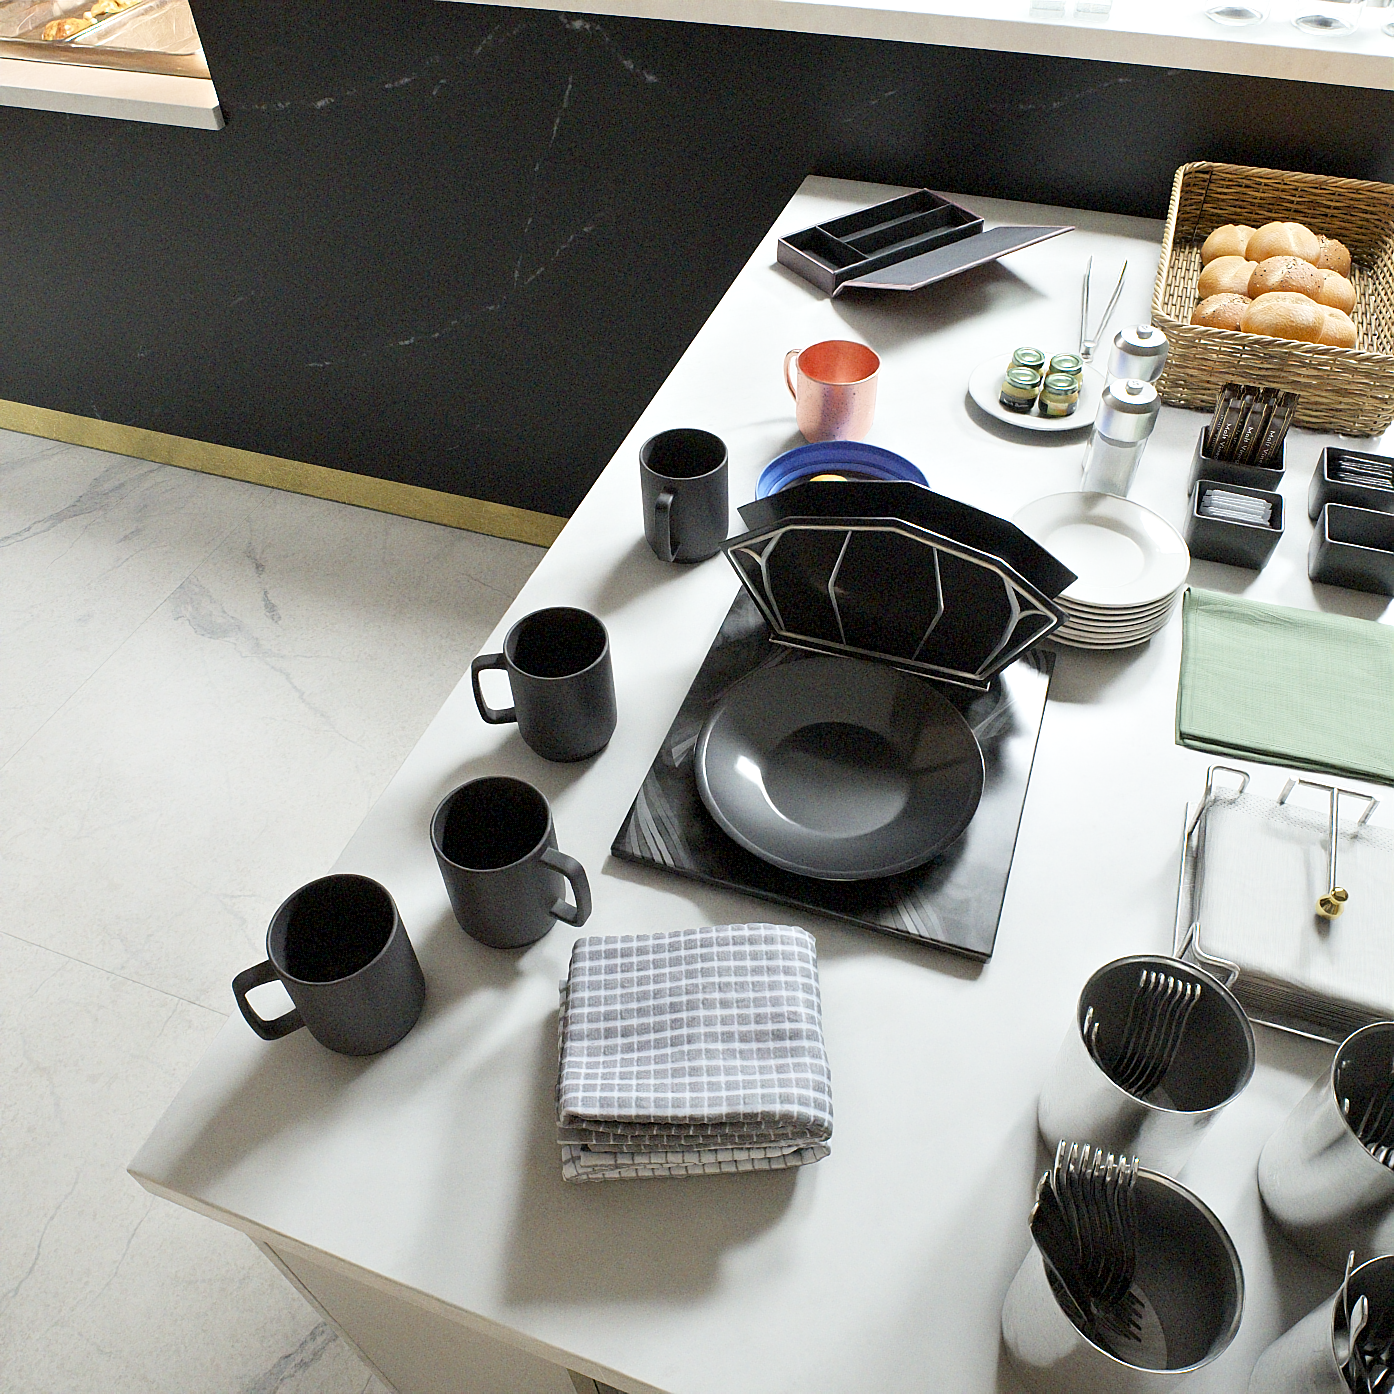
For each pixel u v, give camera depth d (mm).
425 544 2615
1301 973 794
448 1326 861
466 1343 884
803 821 918
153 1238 1594
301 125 2047
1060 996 830
